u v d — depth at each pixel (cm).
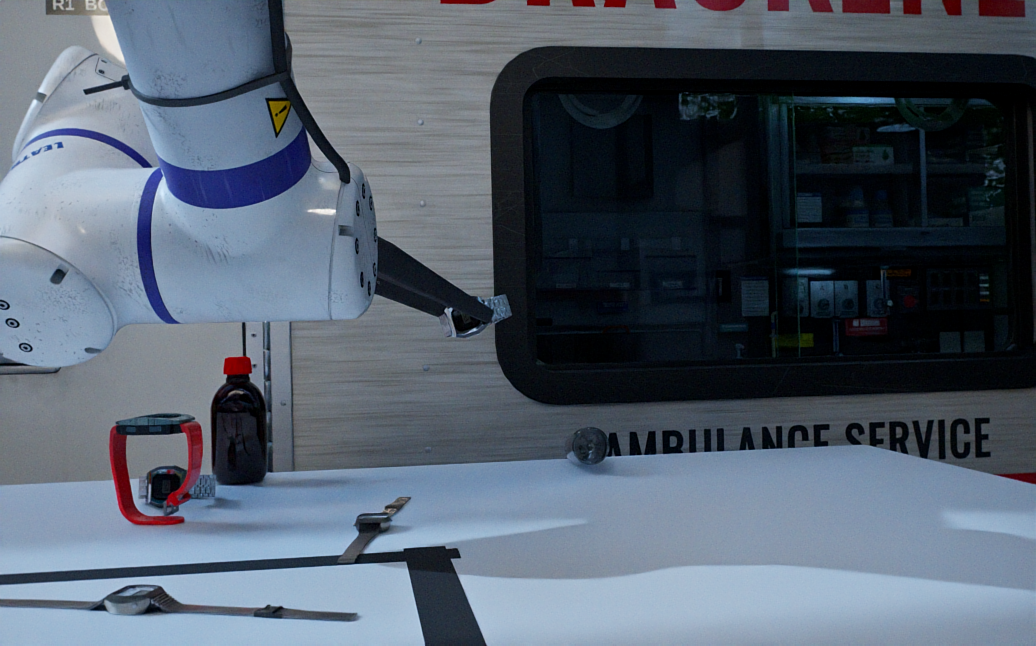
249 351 131.1
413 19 134.6
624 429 138.0
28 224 58.3
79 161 63.2
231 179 55.5
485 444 135.5
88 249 59.0
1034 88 146.0
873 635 44.0
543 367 138.8
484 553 61.5
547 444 136.6
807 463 94.9
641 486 84.3
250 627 47.5
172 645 45.1
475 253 135.5
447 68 135.2
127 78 54.4
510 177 135.6
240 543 66.0
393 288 84.7
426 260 134.6
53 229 58.6
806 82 142.5
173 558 62.2
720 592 51.5
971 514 69.4
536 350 139.4
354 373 133.2
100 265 59.2
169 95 52.0
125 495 73.8
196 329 130.5
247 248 58.6
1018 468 145.8
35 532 71.2
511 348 135.4
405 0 134.5
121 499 73.2
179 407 130.1
